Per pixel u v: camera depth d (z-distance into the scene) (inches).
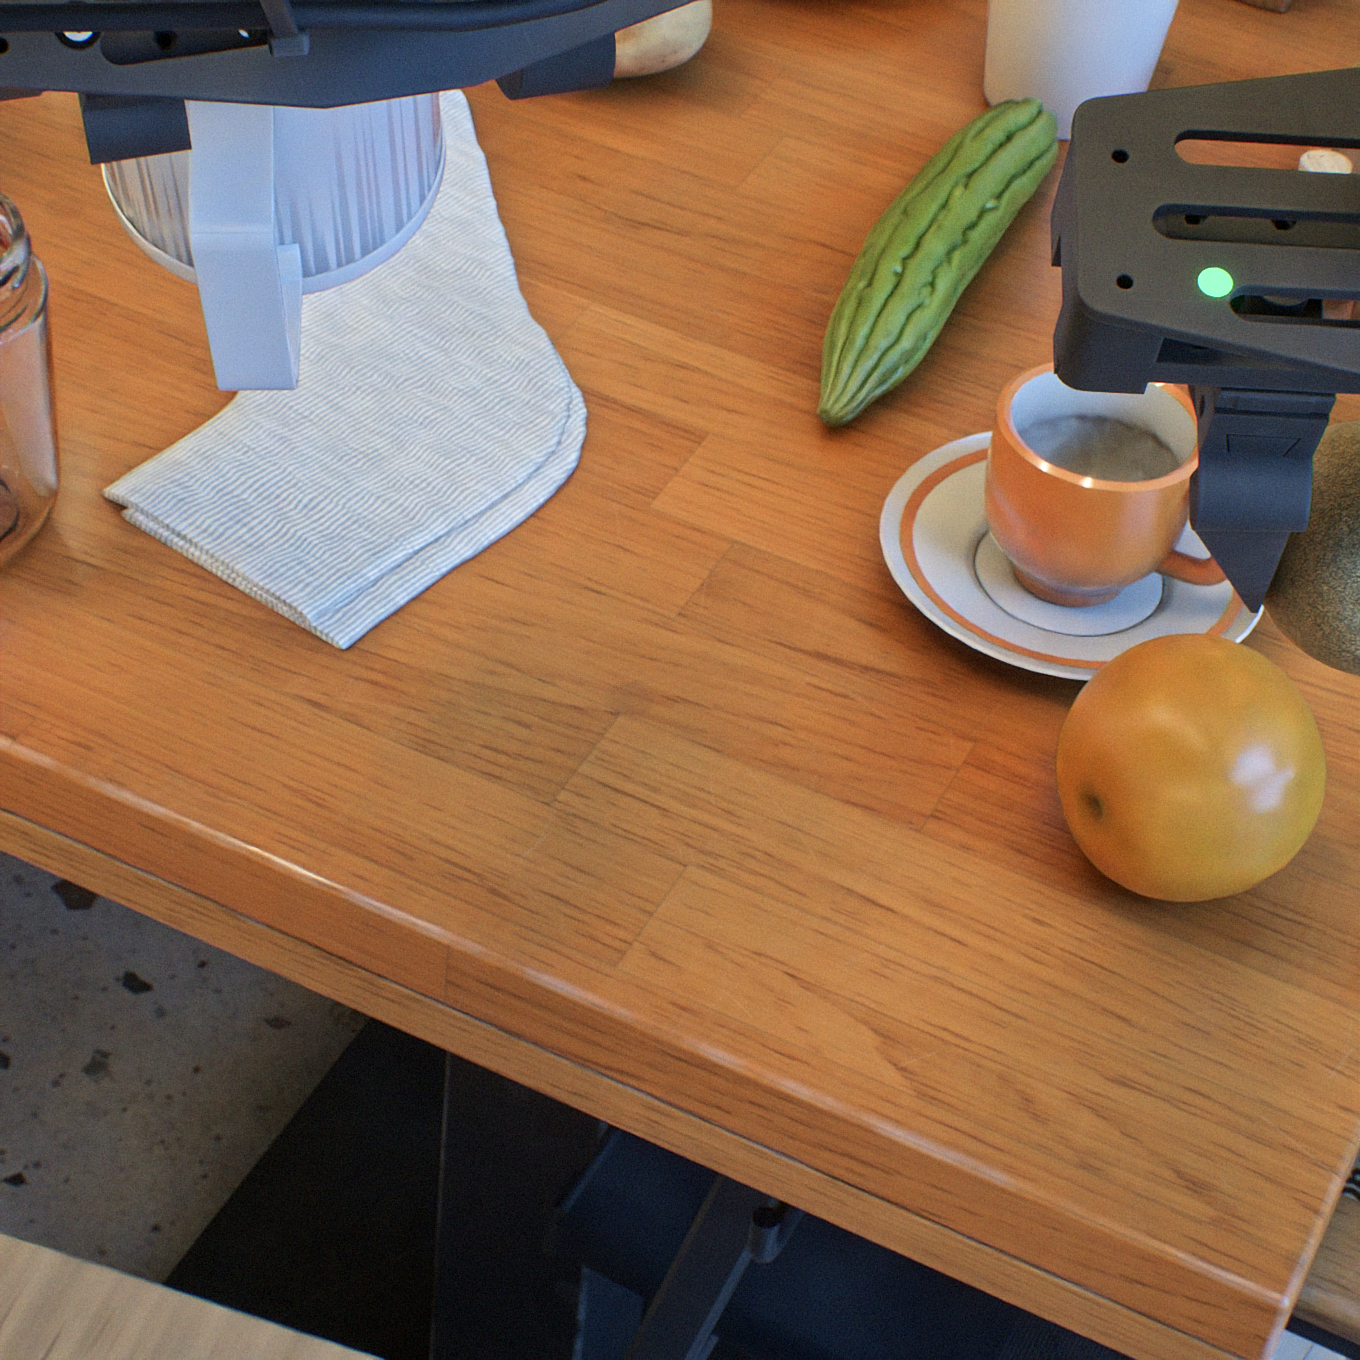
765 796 32.11
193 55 20.43
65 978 67.90
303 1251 61.93
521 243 39.46
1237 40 45.05
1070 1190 28.48
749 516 35.62
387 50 20.77
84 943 68.73
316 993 68.20
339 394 36.34
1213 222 19.58
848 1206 29.83
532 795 31.82
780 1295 41.36
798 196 40.86
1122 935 31.03
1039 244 40.48
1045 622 34.33
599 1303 55.19
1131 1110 29.28
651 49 41.30
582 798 31.85
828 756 32.65
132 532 34.45
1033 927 31.00
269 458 35.31
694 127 41.94
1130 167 19.04
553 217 39.97
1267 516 19.99
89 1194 63.51
